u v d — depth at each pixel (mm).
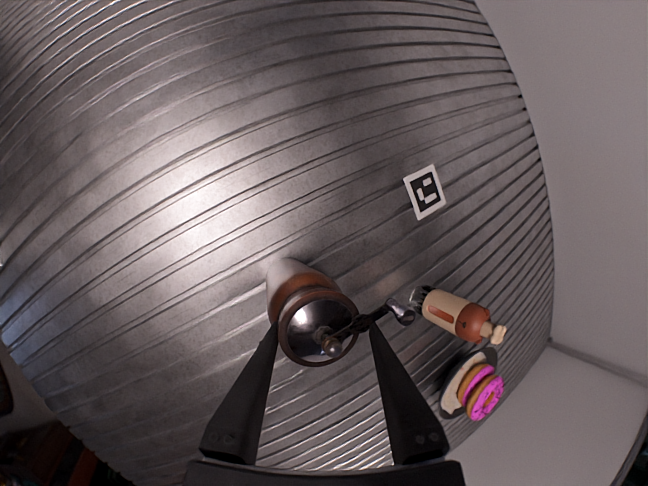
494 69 404
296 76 278
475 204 401
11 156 143
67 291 205
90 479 470
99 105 197
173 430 272
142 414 249
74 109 182
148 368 252
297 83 287
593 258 424
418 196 354
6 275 154
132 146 224
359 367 355
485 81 393
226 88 252
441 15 346
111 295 231
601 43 171
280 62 271
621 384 295
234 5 233
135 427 244
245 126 268
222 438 72
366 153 320
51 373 193
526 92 431
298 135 289
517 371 579
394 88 324
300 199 311
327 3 273
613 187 310
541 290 554
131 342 243
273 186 286
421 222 376
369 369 362
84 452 575
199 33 226
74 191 201
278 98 275
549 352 625
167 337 270
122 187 226
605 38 154
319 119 294
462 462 470
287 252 300
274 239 294
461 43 372
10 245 158
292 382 322
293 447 337
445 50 352
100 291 225
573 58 259
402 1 321
